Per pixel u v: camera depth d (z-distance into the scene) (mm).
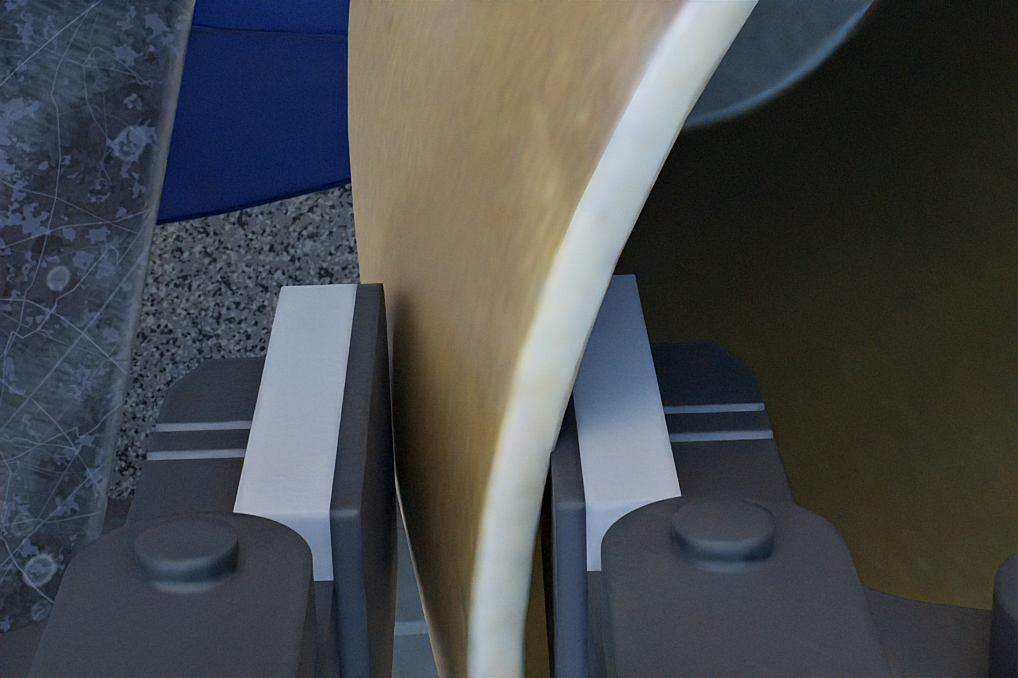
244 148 1043
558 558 115
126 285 397
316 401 127
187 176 1066
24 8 368
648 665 97
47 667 98
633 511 111
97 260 393
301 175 1081
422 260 141
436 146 142
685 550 105
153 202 395
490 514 120
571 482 116
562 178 117
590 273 115
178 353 1460
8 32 368
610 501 114
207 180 1072
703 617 101
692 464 127
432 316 136
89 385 401
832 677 95
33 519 405
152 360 1451
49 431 400
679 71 111
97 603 103
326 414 125
